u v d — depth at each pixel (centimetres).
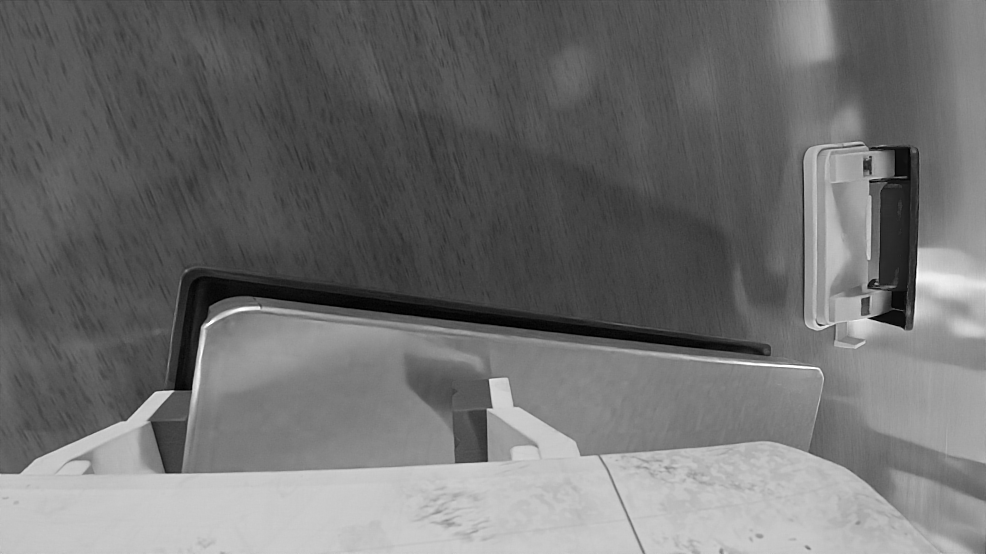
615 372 17.0
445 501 8.5
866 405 37.0
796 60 28.2
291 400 12.5
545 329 20.7
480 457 13.2
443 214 18.7
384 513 8.2
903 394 40.4
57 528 7.7
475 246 19.5
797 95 28.6
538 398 15.9
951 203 41.6
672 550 7.4
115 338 14.1
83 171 13.3
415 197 18.1
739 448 9.6
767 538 7.5
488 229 19.7
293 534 7.8
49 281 13.2
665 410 18.8
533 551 7.5
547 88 20.3
